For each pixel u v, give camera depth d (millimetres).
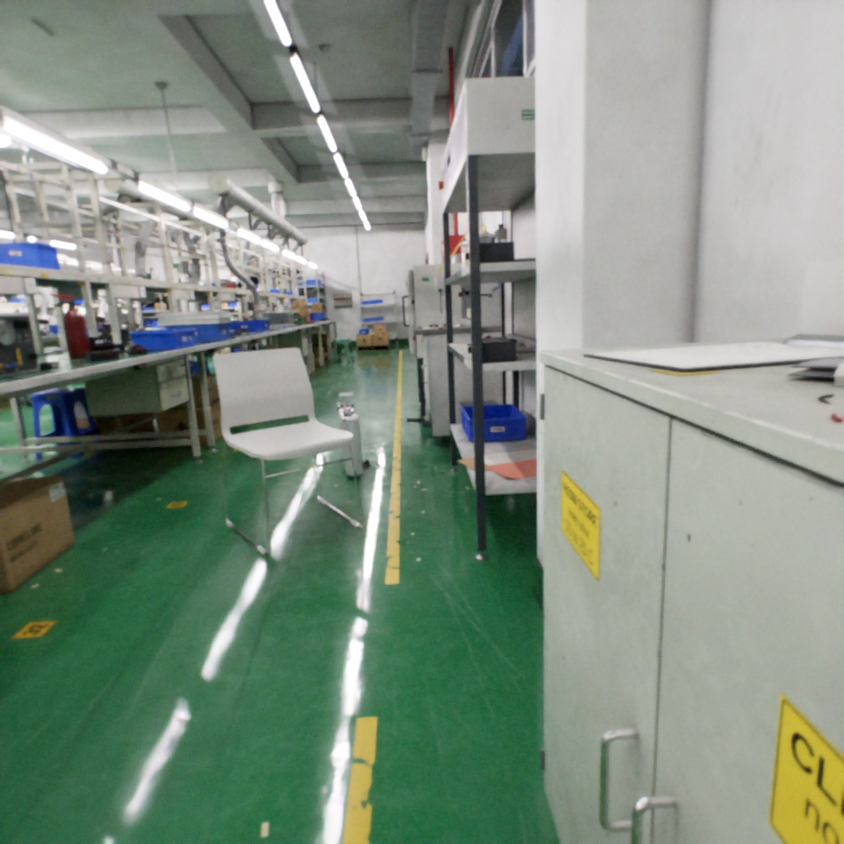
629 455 581
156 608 1962
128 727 1396
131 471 3744
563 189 1396
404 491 3083
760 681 376
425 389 4410
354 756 1272
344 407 3393
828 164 886
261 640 1741
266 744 1321
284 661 1631
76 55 5232
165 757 1296
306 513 2817
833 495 302
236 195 6308
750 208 1087
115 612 1948
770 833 374
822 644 316
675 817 516
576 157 1284
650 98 1219
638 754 598
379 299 15036
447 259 3142
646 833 587
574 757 856
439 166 6842
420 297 4747
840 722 306
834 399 410
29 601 2053
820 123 898
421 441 4202
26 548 2223
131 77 5763
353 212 12662
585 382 715
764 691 372
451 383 3284
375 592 2003
